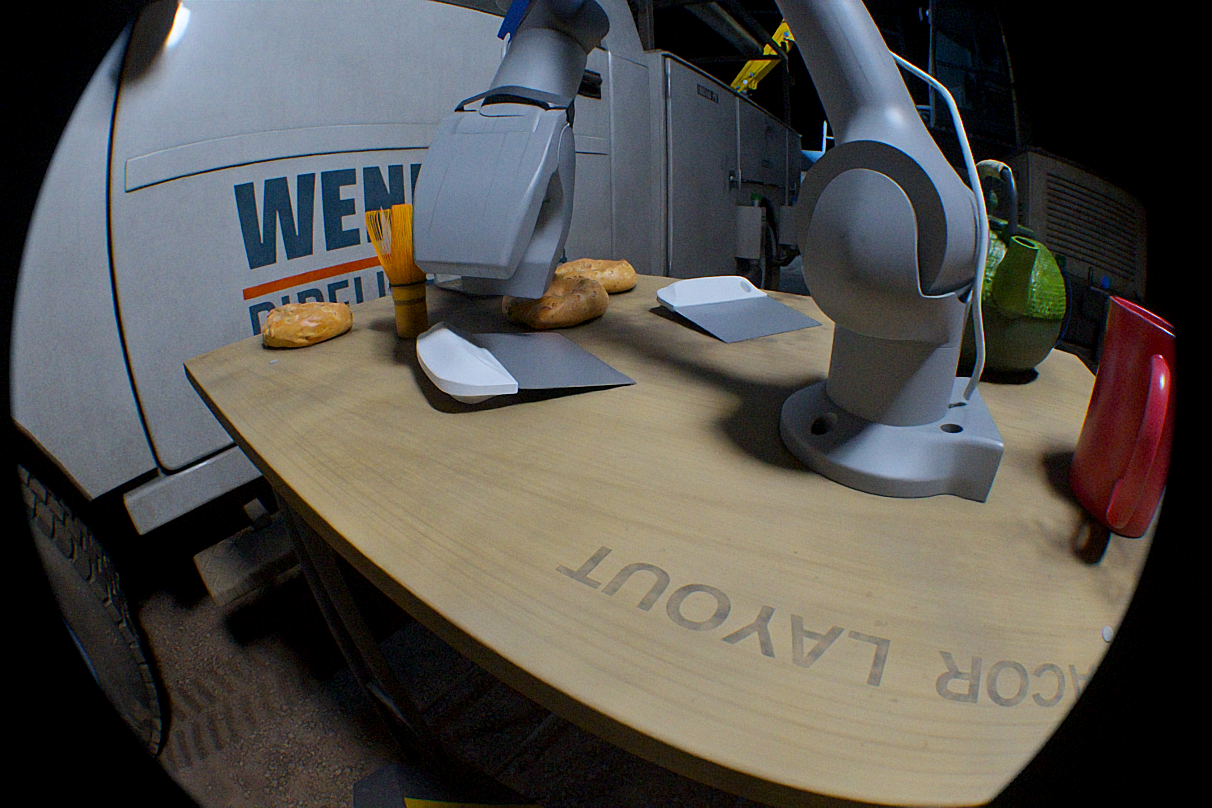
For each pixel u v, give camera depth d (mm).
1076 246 1465
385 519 171
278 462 205
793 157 3157
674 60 1536
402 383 300
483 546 160
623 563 152
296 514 360
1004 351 260
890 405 181
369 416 255
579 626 127
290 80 579
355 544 157
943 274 138
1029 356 254
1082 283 1312
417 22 736
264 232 630
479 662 129
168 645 743
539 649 119
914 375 172
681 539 162
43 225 266
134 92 343
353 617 399
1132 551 89
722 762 83
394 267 377
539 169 264
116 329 440
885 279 143
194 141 477
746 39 2962
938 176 138
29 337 280
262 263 641
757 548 154
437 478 199
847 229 149
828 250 158
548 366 304
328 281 755
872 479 175
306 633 934
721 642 118
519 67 298
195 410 579
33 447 479
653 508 179
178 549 1107
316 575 433
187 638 795
